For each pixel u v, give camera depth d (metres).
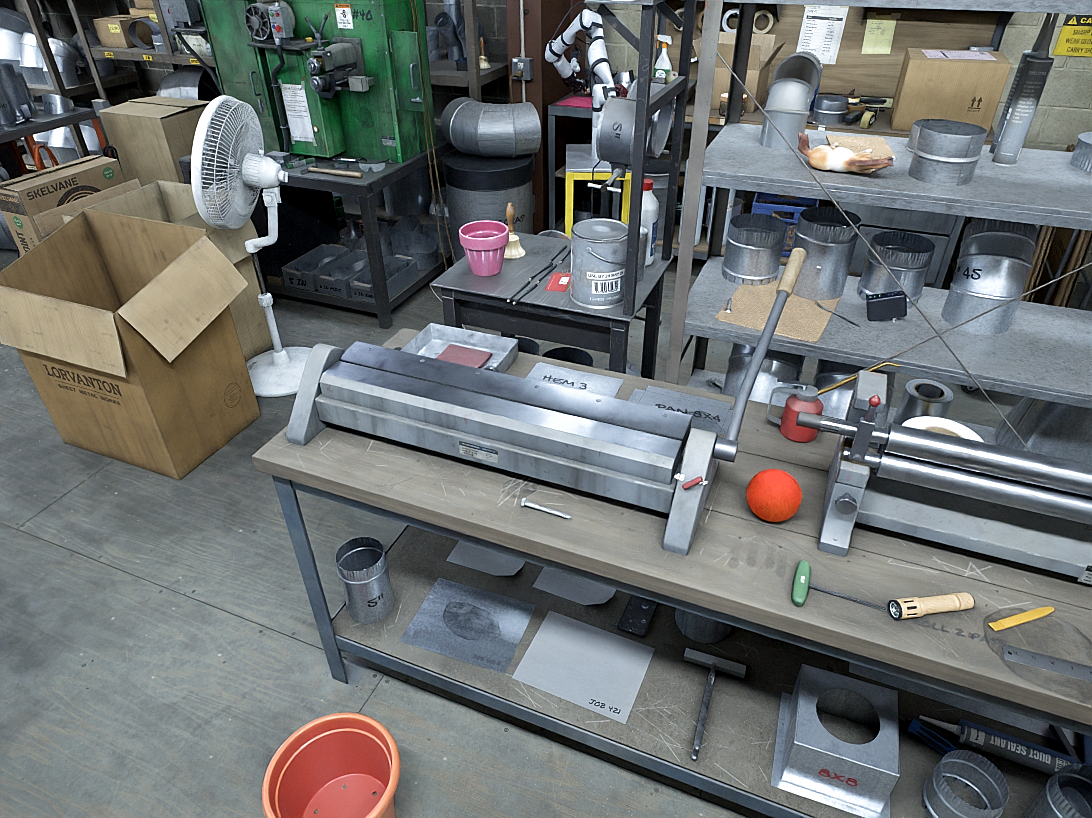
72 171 3.896
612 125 1.663
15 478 2.762
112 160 4.060
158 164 4.533
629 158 1.697
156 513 2.595
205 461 2.834
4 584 2.330
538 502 1.421
